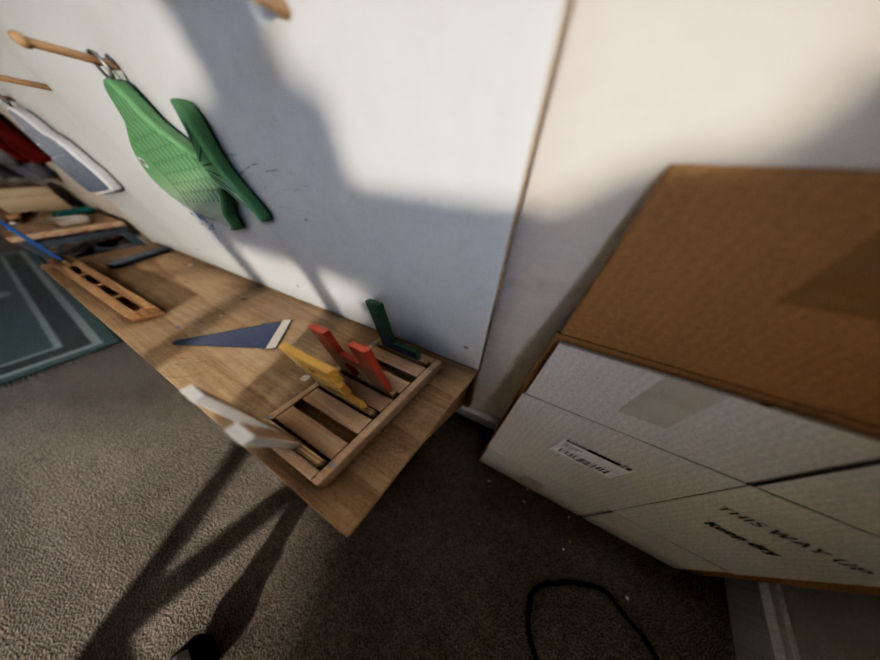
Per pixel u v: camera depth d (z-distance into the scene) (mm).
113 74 291
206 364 438
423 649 394
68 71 356
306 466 277
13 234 866
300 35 174
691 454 273
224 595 440
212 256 719
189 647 367
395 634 406
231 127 278
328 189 276
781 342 176
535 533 513
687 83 128
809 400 191
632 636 406
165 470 606
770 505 264
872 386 167
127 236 1060
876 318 146
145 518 528
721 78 122
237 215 425
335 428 333
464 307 316
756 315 173
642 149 154
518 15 121
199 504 549
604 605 433
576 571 467
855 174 120
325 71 184
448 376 420
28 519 526
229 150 311
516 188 180
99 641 399
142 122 319
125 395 782
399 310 407
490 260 240
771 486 248
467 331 354
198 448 649
